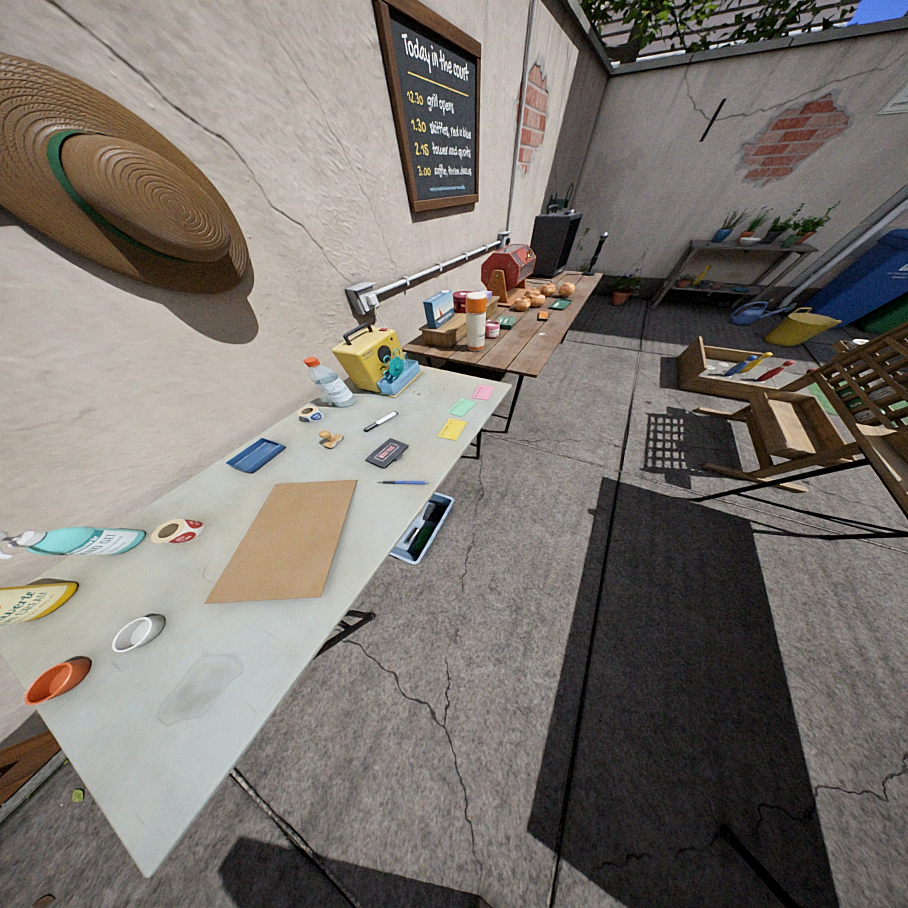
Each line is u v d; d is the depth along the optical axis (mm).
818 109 1808
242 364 679
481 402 843
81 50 341
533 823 641
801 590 973
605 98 2103
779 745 714
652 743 724
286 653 403
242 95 476
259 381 737
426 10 663
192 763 328
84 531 464
